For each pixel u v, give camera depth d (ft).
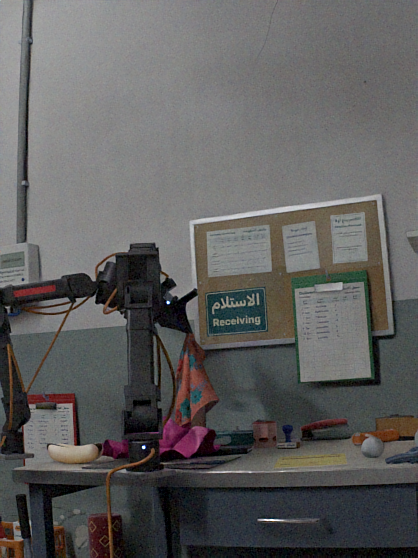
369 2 7.110
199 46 7.770
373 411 6.582
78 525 7.548
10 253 8.048
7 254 8.063
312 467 4.387
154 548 7.192
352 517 4.181
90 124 8.157
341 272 6.764
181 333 7.394
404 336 6.569
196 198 7.534
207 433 5.519
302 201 7.107
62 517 7.627
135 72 8.029
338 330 6.697
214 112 7.591
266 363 7.024
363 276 6.680
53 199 8.205
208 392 5.625
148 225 7.700
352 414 6.650
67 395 7.729
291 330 6.918
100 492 7.501
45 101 8.451
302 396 6.849
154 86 7.910
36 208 8.279
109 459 5.604
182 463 4.919
